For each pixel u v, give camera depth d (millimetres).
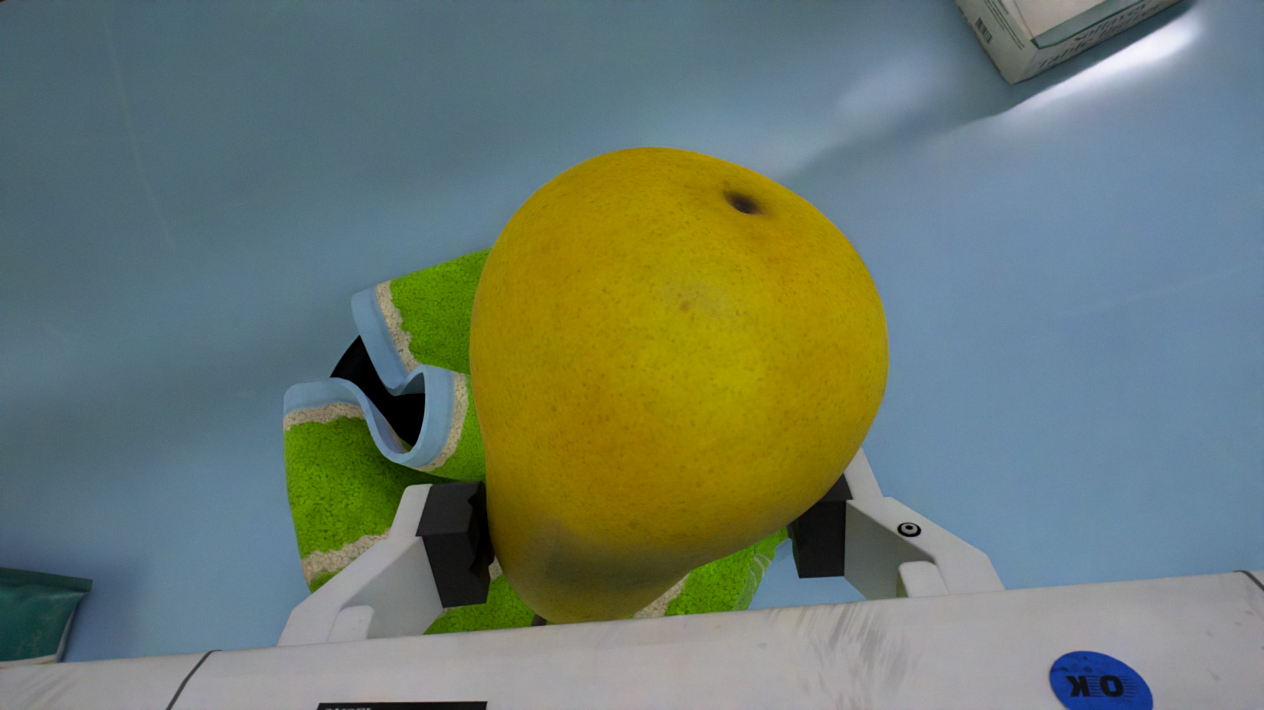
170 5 500
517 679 108
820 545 150
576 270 111
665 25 466
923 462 418
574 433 112
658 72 463
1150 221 424
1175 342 414
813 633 109
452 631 233
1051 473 411
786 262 115
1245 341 411
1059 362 418
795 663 106
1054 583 404
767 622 113
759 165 449
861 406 118
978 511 412
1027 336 422
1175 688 97
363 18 486
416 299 246
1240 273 416
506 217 459
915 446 419
